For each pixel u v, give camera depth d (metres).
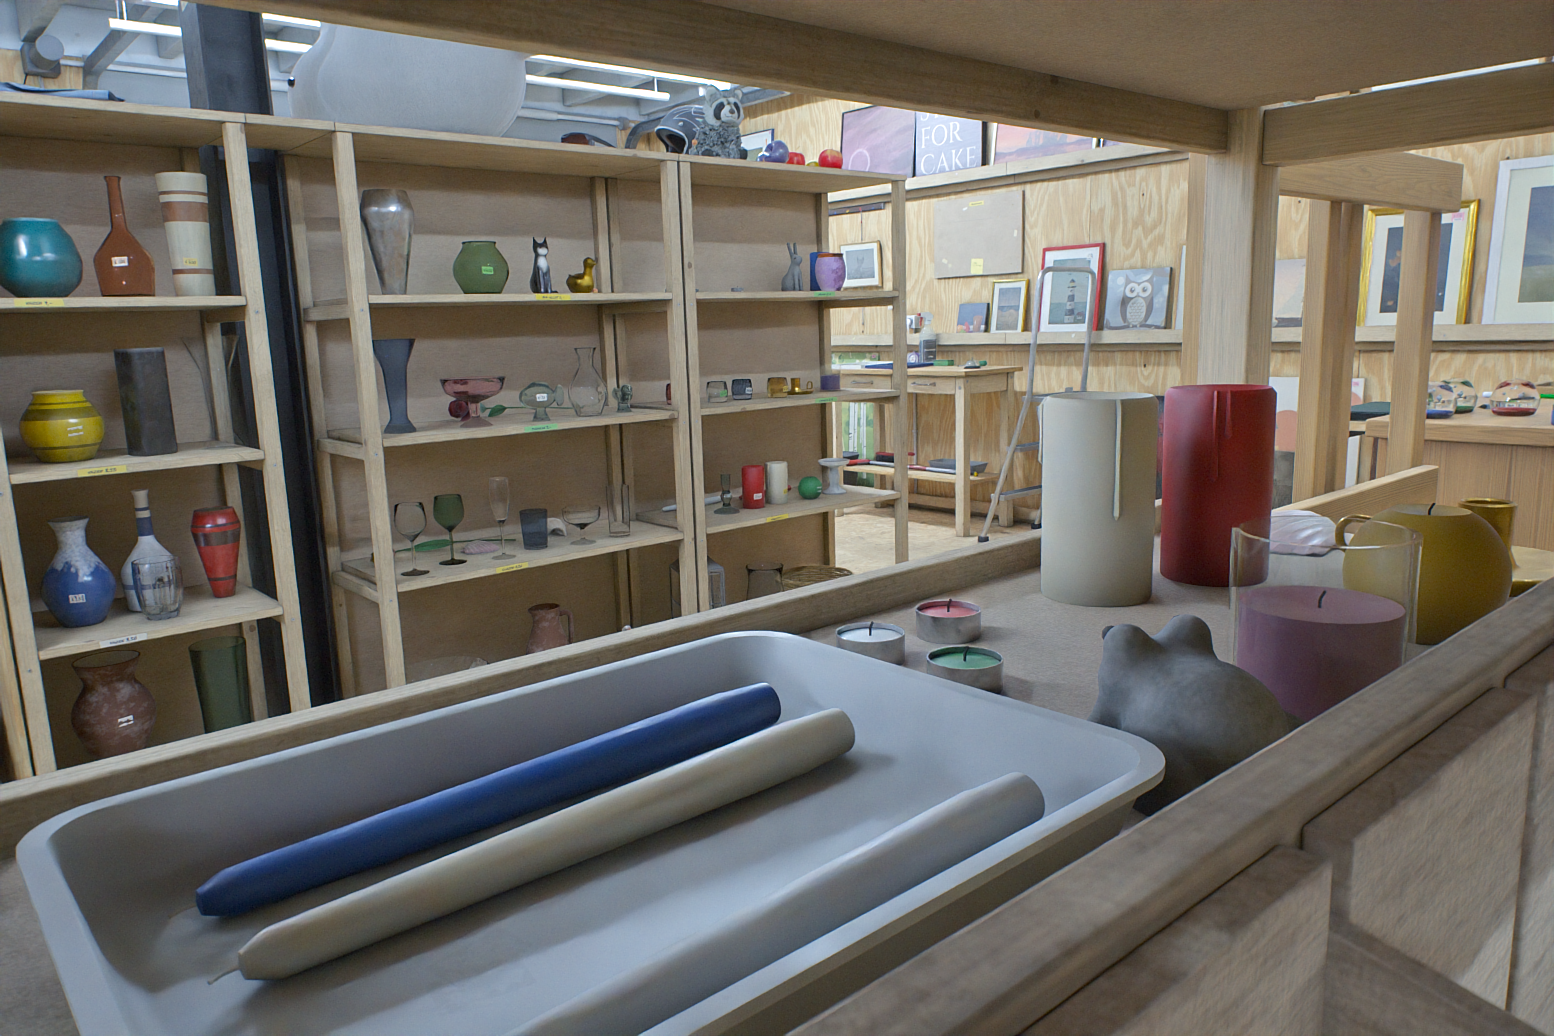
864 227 6.090
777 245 3.622
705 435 3.518
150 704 2.296
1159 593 0.706
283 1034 0.281
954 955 0.126
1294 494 1.228
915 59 0.648
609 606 3.352
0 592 2.000
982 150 5.365
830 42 0.603
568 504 3.213
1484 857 0.202
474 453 2.998
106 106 2.020
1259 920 0.138
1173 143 0.847
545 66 6.036
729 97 2.991
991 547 0.758
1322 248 1.167
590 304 3.182
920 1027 0.113
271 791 0.381
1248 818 0.157
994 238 5.414
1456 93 0.778
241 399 2.550
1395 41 0.671
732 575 3.665
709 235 3.434
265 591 2.631
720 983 0.282
